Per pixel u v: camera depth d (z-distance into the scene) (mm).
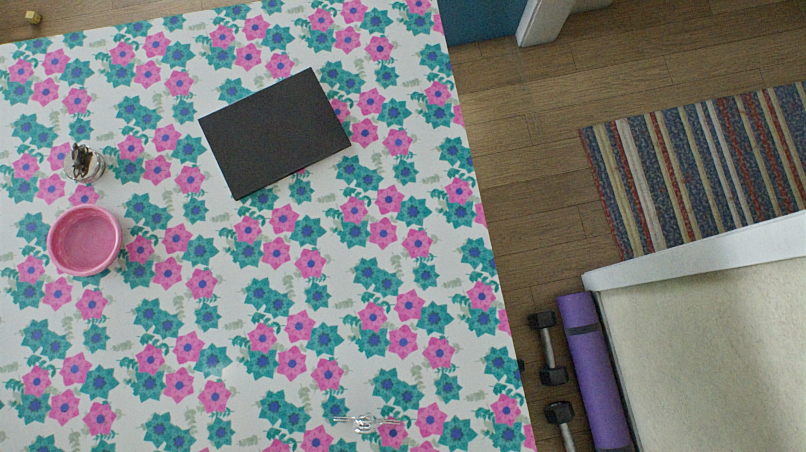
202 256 878
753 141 1856
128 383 839
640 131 1864
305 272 873
